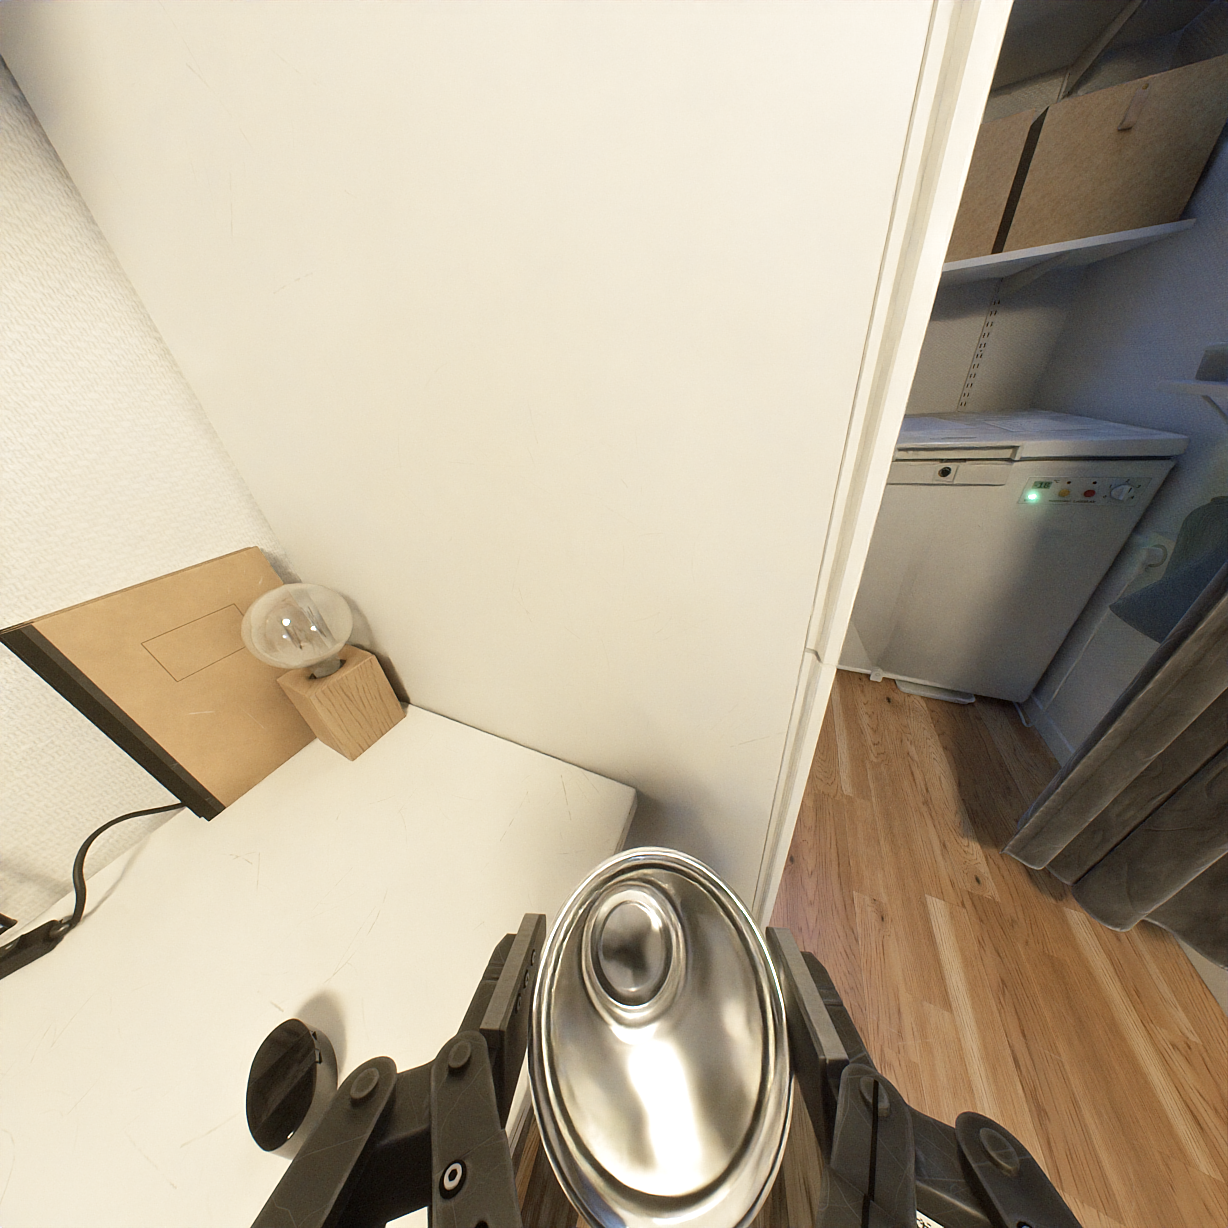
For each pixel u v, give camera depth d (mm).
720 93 137
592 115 155
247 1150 212
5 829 315
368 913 306
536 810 368
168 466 376
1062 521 907
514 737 446
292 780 425
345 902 314
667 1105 115
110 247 330
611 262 176
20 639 300
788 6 122
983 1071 591
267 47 194
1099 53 903
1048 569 961
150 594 360
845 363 159
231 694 408
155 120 243
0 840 314
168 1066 243
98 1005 272
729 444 193
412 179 195
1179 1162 512
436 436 272
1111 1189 500
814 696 247
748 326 167
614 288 181
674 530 229
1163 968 668
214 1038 252
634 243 169
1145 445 793
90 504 336
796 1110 144
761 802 317
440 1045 240
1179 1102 552
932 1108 566
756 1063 103
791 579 214
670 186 155
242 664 417
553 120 161
